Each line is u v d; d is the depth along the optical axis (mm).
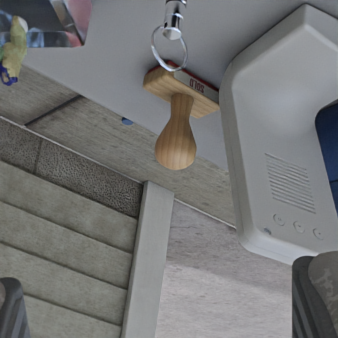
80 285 2373
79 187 2482
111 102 691
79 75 658
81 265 2403
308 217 542
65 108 2254
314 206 554
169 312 3955
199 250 3131
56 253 2354
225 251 3106
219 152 748
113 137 2374
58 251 2359
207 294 3620
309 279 108
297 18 539
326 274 106
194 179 2563
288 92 586
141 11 571
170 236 3035
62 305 2325
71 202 2425
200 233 2971
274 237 510
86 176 2510
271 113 589
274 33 561
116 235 2514
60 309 2304
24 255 2271
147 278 2504
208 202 2710
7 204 2274
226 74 606
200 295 3646
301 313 107
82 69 649
